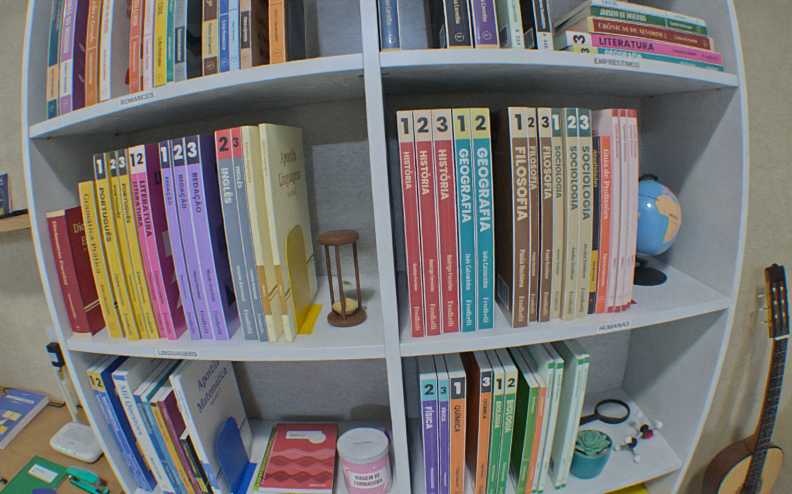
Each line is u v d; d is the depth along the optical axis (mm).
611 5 446
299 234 615
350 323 574
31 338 876
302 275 615
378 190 477
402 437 549
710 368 554
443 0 453
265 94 562
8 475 543
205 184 504
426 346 518
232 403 744
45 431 752
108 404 565
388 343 517
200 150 490
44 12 429
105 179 483
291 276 550
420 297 521
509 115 476
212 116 739
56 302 509
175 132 752
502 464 588
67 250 506
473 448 634
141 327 537
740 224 486
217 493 610
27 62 419
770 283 759
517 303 525
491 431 576
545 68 473
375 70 448
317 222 795
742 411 963
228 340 543
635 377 824
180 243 513
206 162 508
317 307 652
